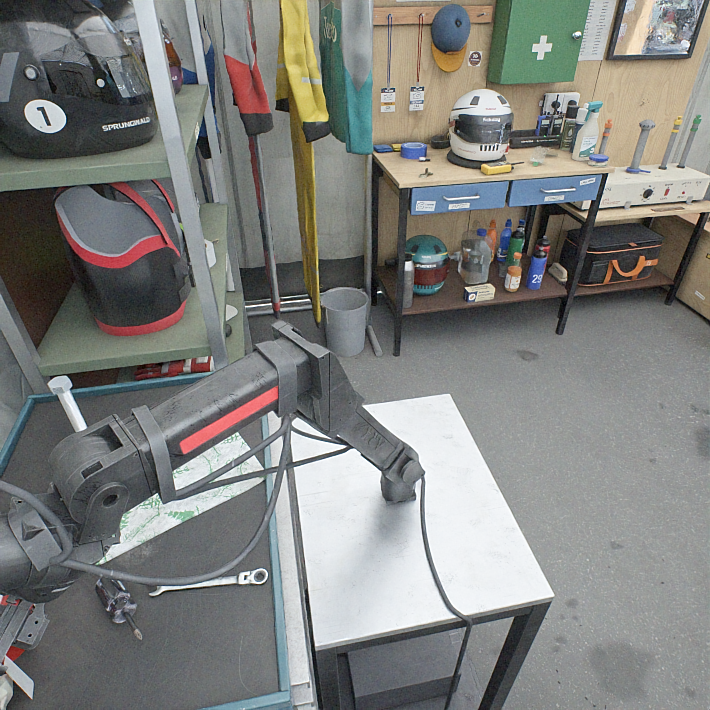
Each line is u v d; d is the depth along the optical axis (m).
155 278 1.045
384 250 2.704
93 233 1.193
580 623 1.403
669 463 1.871
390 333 2.609
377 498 0.861
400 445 0.743
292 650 0.617
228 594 0.649
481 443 1.970
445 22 2.010
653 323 2.653
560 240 2.889
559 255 2.950
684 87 2.490
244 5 1.547
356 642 0.687
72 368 1.039
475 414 2.105
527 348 2.484
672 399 2.162
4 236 0.996
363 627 0.685
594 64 2.339
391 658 1.046
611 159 2.648
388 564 0.761
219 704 0.547
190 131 1.018
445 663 1.036
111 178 0.838
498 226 2.755
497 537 0.796
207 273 0.970
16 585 0.394
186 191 0.871
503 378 2.296
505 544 0.785
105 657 0.587
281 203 2.548
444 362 2.401
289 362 0.504
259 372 0.496
